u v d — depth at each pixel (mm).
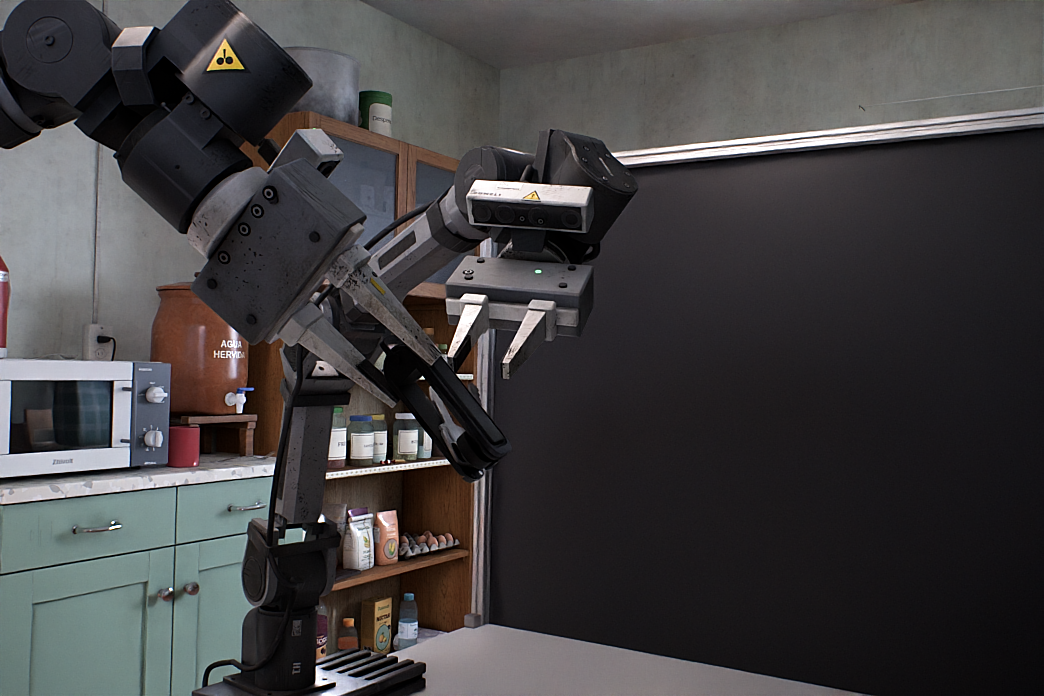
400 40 3818
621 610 1387
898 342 1203
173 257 2923
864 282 1227
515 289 698
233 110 552
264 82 553
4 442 2073
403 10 3707
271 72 553
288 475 1044
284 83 560
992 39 3375
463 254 3555
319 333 583
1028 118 1122
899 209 1208
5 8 2484
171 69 571
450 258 910
